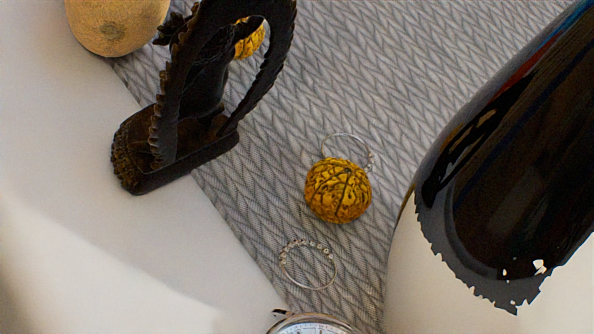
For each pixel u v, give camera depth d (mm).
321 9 558
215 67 449
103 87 497
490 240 389
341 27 555
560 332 402
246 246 466
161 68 509
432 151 415
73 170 467
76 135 478
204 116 477
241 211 474
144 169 460
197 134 478
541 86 371
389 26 564
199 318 442
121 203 464
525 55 383
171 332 435
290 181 490
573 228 377
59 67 497
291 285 459
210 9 418
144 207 466
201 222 469
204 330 440
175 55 417
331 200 468
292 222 478
